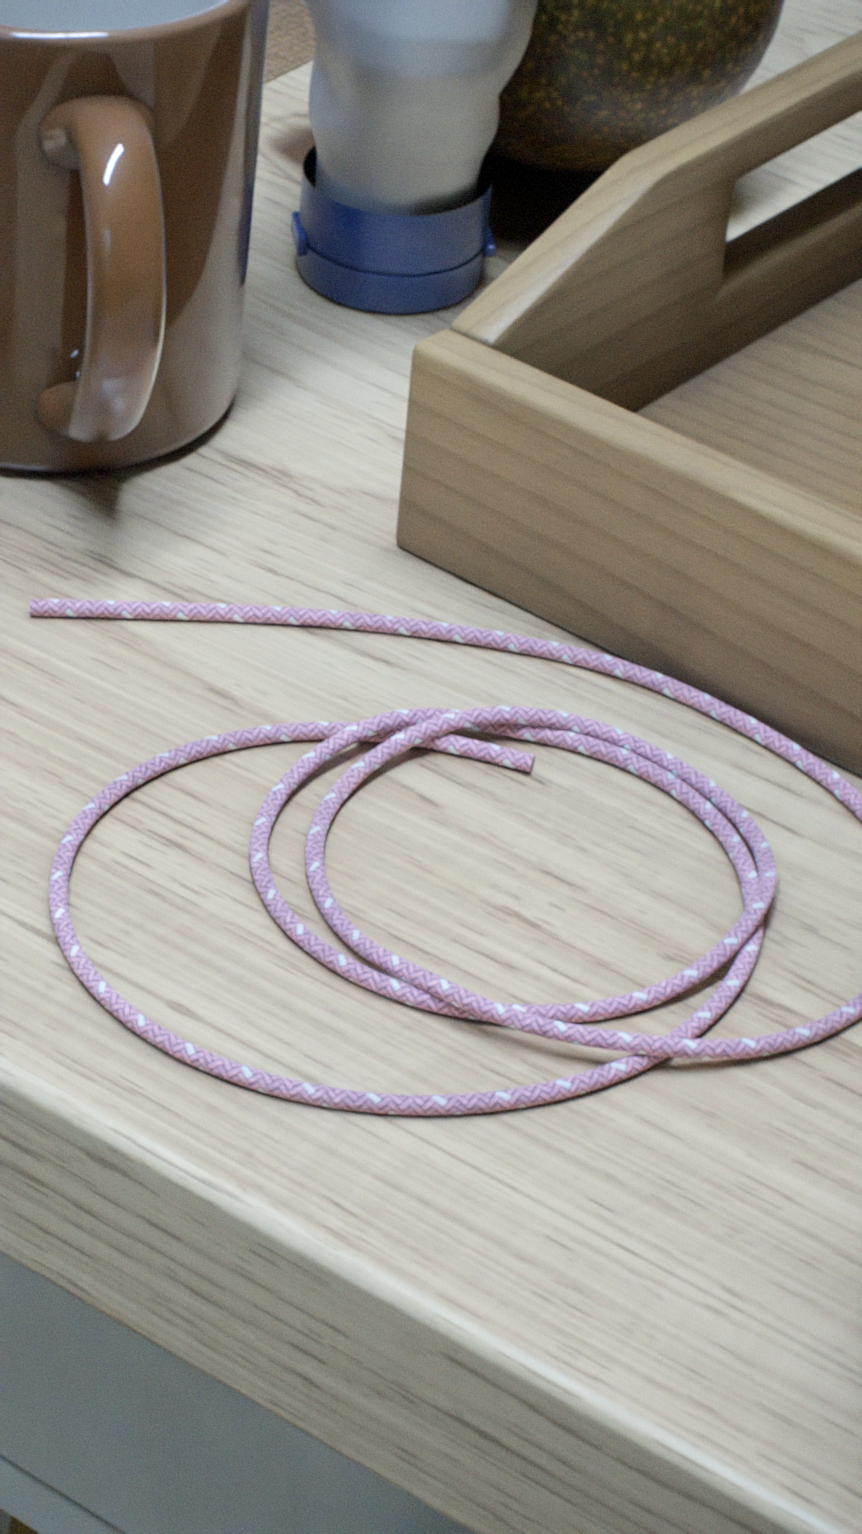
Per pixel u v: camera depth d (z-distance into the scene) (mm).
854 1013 676
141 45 751
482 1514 630
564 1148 649
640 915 699
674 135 800
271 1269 636
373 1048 667
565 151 883
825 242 849
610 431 742
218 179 781
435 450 772
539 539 763
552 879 707
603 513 749
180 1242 648
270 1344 645
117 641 760
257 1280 640
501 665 759
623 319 799
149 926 691
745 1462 595
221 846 710
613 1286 624
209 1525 742
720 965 684
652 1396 605
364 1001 677
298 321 861
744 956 686
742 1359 612
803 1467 594
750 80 963
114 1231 658
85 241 772
